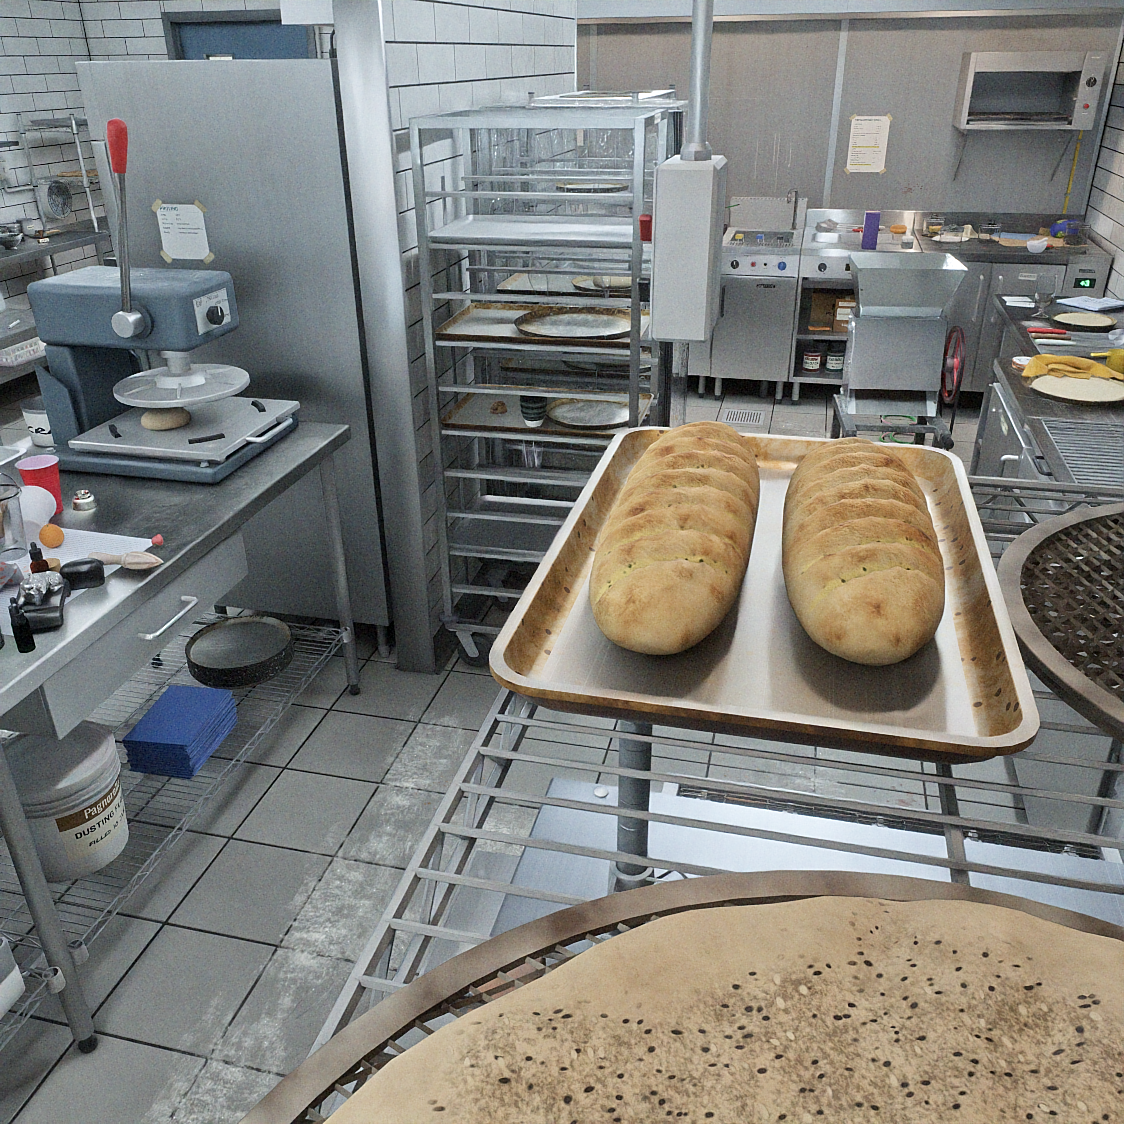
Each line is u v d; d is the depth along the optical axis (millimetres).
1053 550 521
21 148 6195
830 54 5632
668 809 972
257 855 2591
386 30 2510
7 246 5606
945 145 5694
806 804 1563
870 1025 251
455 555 3447
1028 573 482
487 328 2990
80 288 2432
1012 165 5658
